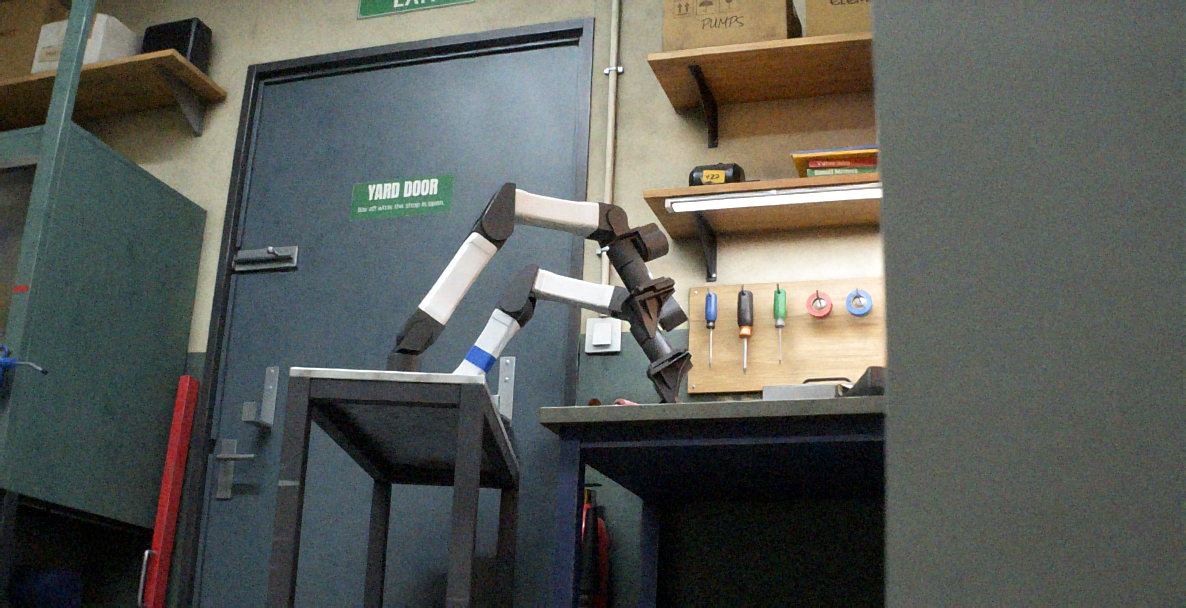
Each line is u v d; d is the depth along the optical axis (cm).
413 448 271.0
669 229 300.3
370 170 344.4
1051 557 73.2
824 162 276.1
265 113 362.5
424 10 350.9
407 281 330.2
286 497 209.1
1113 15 82.5
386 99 350.0
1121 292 76.9
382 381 215.5
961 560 74.4
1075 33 82.7
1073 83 81.7
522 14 339.9
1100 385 75.5
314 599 311.5
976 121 82.5
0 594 266.5
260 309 342.4
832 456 226.7
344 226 341.7
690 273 302.1
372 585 284.4
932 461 76.6
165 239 334.1
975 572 74.0
